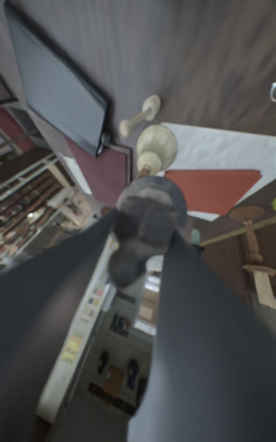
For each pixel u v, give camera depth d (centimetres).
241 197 18.8
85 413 117.8
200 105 12.3
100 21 10.0
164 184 6.8
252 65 9.3
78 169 30.6
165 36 9.6
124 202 6.1
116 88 13.6
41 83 14.1
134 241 5.3
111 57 11.6
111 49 11.2
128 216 5.9
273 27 7.9
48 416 70.8
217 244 183.1
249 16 7.8
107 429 113.0
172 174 19.8
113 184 29.1
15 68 15.5
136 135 17.5
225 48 9.1
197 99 12.0
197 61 10.1
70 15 10.3
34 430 64.8
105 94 14.4
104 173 26.5
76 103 14.8
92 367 142.3
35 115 20.8
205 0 7.9
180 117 13.8
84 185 37.2
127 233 5.7
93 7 9.6
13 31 11.3
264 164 14.8
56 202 151.3
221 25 8.4
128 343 156.6
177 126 14.6
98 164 24.6
